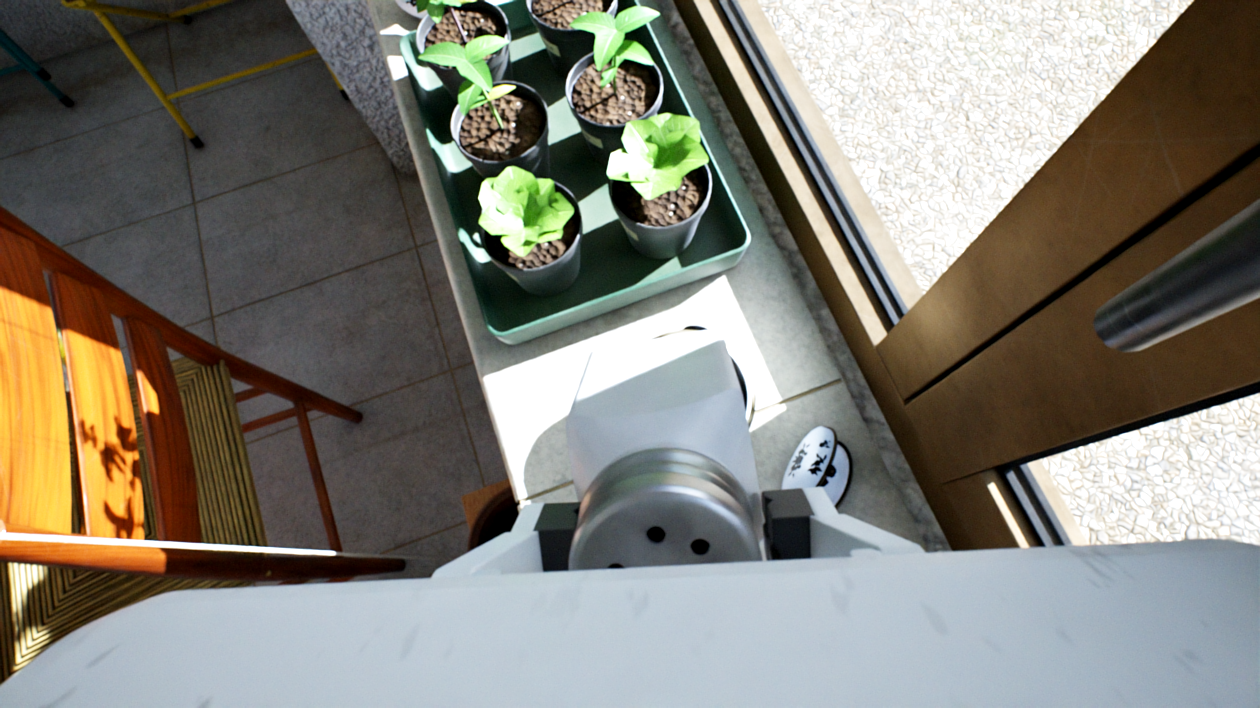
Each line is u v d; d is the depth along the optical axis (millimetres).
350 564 1110
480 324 493
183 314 1529
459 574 126
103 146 1698
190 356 948
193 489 792
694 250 500
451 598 104
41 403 586
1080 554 103
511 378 478
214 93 1739
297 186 1631
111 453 667
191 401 976
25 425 562
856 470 445
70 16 1728
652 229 435
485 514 833
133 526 665
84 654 98
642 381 176
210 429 956
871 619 91
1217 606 88
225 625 102
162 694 88
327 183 1630
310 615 103
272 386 1125
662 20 580
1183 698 74
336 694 85
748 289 492
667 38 573
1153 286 144
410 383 1450
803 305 486
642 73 485
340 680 88
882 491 440
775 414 460
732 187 522
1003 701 75
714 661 86
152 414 771
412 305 1511
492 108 452
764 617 94
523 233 421
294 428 1427
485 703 82
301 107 1711
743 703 78
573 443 160
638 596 101
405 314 1504
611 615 97
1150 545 104
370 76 1326
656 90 478
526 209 429
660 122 434
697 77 585
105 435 668
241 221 1605
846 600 96
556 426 464
